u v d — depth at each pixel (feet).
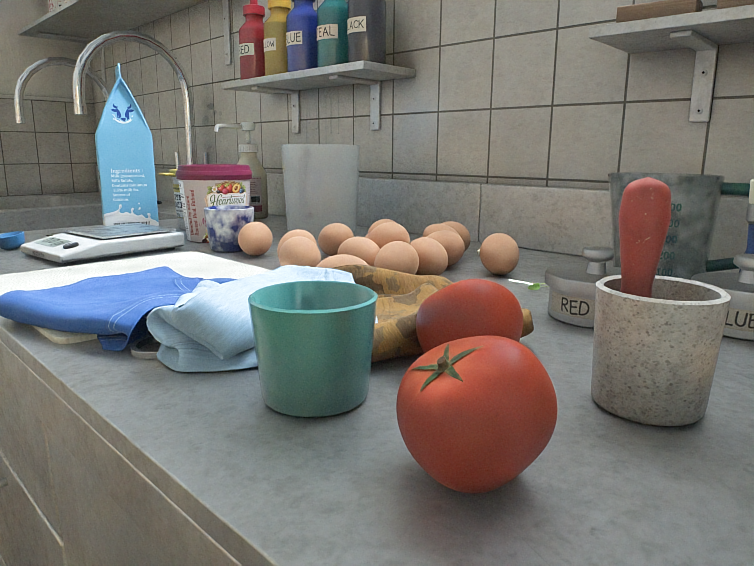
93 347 1.262
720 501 0.710
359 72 2.884
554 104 2.509
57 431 1.163
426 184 3.019
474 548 0.626
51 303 1.359
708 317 0.852
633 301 0.877
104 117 2.741
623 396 0.921
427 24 2.917
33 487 1.735
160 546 0.839
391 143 3.224
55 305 1.345
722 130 2.067
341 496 0.721
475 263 2.294
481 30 2.703
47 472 1.558
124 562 1.183
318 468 0.785
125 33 3.959
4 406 1.854
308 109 3.681
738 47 1.987
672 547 0.626
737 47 1.989
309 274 1.517
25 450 1.726
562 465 0.797
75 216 4.585
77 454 1.082
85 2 4.329
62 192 6.114
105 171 2.787
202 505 0.705
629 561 0.604
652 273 0.931
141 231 2.455
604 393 0.954
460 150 2.902
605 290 0.928
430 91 2.974
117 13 4.685
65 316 1.288
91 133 6.227
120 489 0.928
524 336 1.370
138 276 1.786
